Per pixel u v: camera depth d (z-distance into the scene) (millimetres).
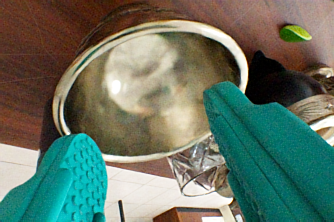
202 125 170
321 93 175
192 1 164
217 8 174
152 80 184
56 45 160
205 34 93
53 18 145
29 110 199
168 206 3436
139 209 3105
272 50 232
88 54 84
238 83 131
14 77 170
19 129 214
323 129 199
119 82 174
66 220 55
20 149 1357
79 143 75
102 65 155
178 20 85
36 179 56
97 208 71
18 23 141
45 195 51
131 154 164
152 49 161
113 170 1938
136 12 105
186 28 88
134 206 2929
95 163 82
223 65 141
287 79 184
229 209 4723
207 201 3961
